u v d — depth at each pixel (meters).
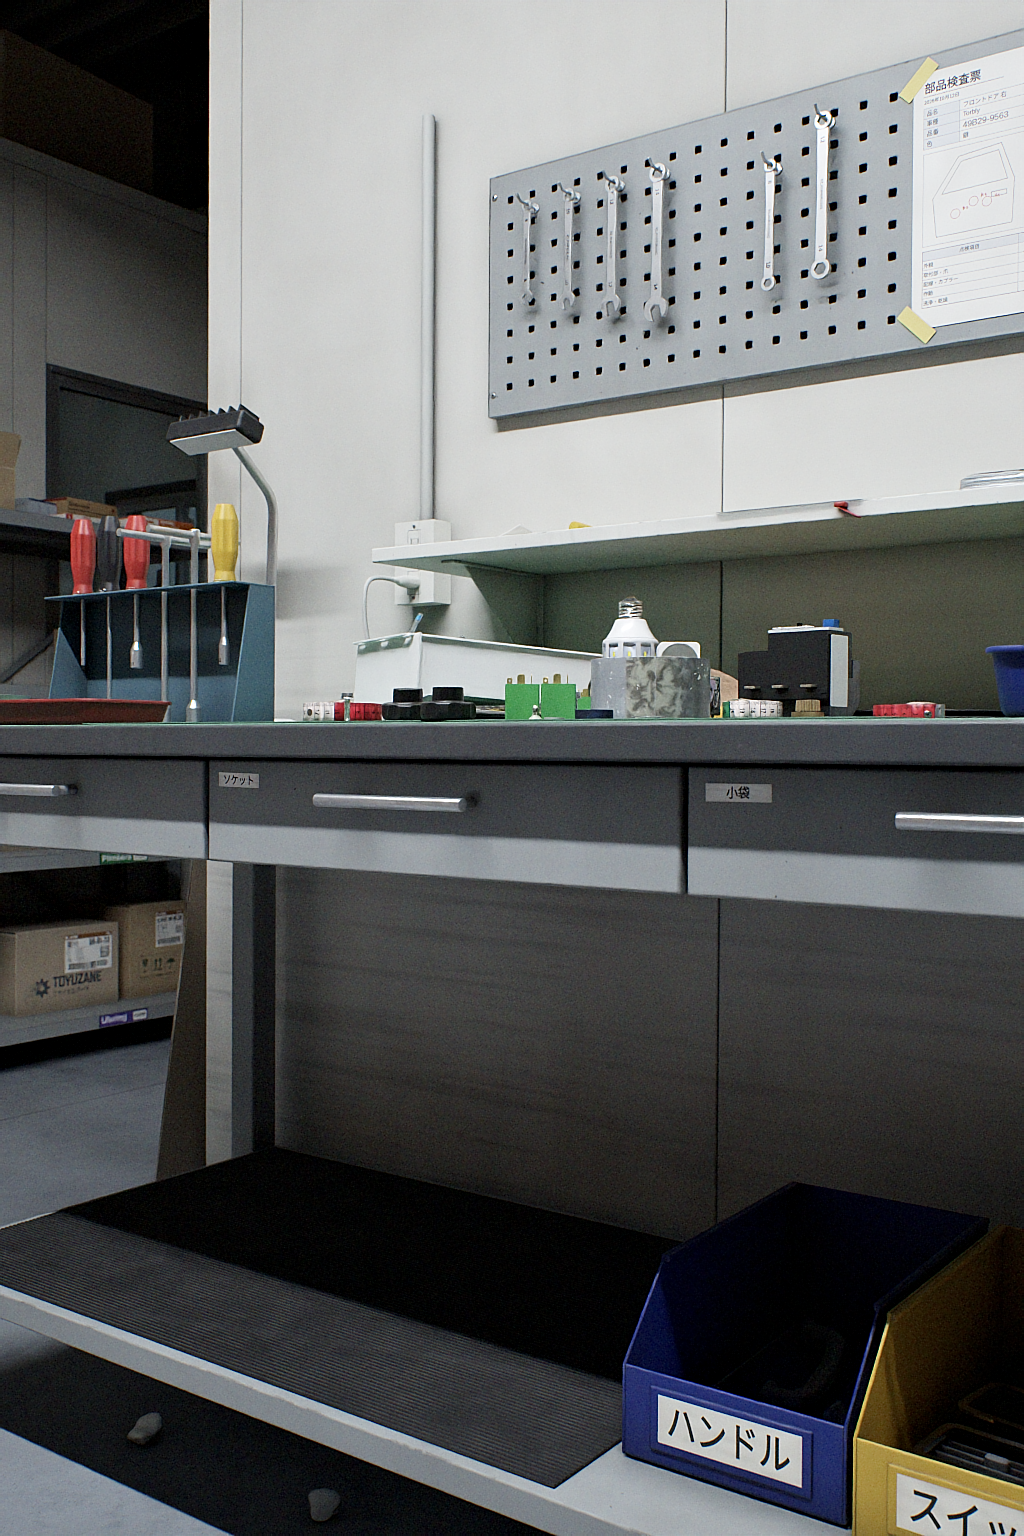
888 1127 1.772
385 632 2.241
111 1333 1.568
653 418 1.958
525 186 2.055
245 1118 2.287
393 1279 1.724
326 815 1.374
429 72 2.181
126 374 4.543
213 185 2.459
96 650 2.056
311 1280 1.720
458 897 2.161
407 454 2.212
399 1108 2.232
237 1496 1.620
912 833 1.038
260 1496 1.621
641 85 1.965
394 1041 2.237
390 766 1.326
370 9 2.249
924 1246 1.507
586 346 1.997
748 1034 1.882
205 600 1.923
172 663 1.962
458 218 2.151
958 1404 1.282
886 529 1.621
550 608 2.059
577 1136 2.039
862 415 1.784
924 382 1.738
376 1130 2.260
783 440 1.846
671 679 1.235
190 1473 1.671
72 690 2.048
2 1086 3.560
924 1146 1.745
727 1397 1.241
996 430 1.688
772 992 1.861
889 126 1.740
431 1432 1.341
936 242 1.707
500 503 2.110
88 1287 1.693
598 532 1.726
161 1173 2.587
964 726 0.985
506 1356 1.508
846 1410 1.337
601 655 1.681
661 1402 1.275
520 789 1.241
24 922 4.046
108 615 1.973
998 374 1.686
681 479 1.934
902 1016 1.760
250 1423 1.795
